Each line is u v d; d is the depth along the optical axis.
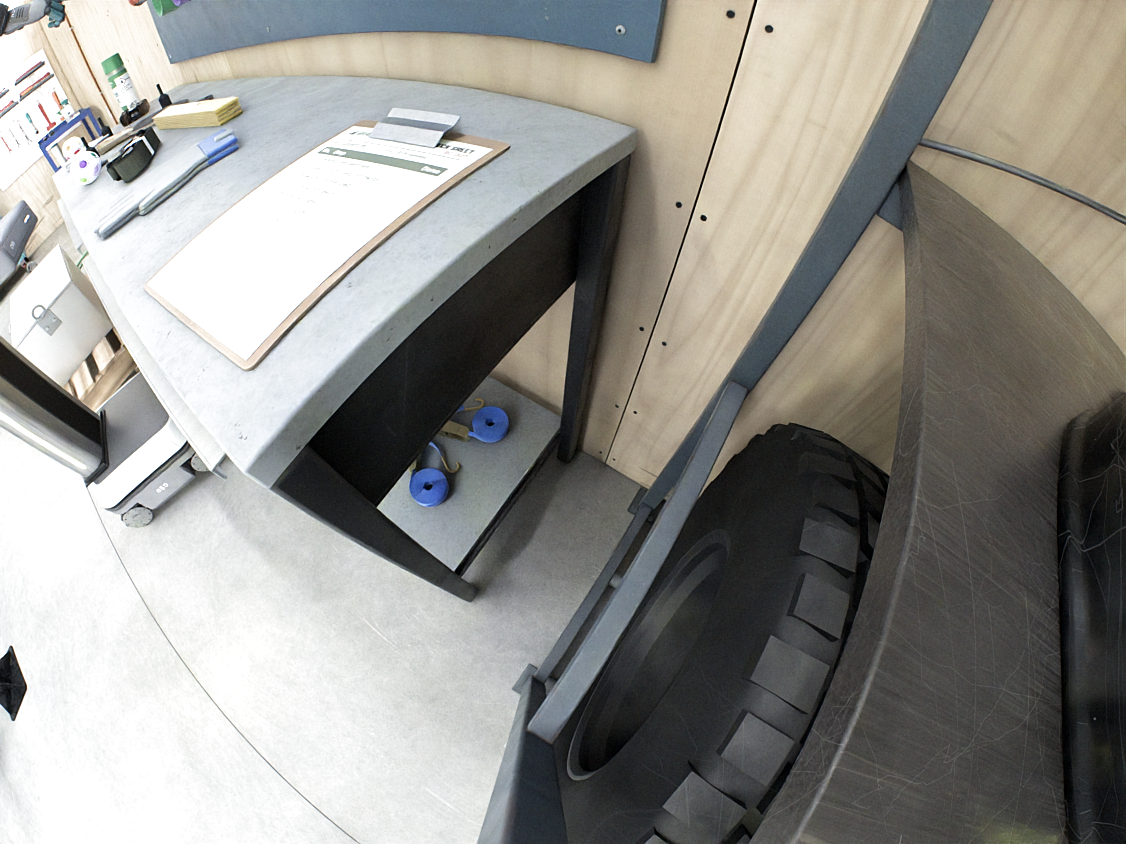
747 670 0.242
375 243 0.283
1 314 1.480
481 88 0.462
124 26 0.560
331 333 0.246
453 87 0.454
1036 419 0.127
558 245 0.497
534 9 0.326
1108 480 0.082
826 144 0.311
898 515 0.111
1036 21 0.090
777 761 0.198
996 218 0.242
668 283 0.590
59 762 0.542
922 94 0.184
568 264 0.556
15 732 0.511
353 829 0.705
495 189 0.324
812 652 0.234
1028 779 0.059
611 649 0.410
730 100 0.332
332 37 0.464
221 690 0.821
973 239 0.199
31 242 1.763
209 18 0.466
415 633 0.961
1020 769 0.061
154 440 0.885
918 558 0.097
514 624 0.989
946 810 0.061
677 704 0.288
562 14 0.320
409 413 0.411
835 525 0.296
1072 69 0.094
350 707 0.858
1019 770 0.061
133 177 0.385
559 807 0.208
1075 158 0.143
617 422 0.978
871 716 0.078
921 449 0.115
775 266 0.462
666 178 0.452
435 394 0.437
